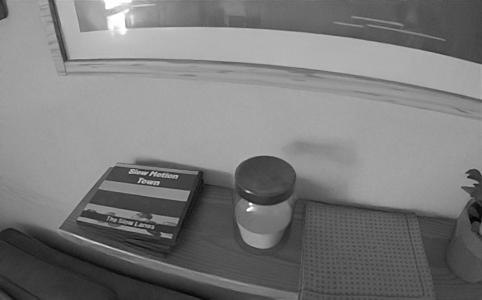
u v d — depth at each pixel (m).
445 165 0.307
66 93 0.405
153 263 0.332
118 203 0.362
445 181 0.320
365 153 0.332
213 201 0.405
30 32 0.350
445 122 0.276
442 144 0.293
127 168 0.419
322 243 0.329
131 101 0.381
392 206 0.369
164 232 0.324
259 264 0.321
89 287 0.584
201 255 0.334
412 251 0.306
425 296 0.257
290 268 0.315
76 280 0.597
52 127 0.464
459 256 0.267
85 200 0.410
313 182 0.381
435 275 0.284
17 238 0.726
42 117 0.456
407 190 0.346
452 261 0.281
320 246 0.326
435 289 0.270
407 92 0.256
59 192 0.597
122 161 0.463
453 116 0.269
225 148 0.387
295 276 0.306
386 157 0.327
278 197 0.274
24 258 0.633
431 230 0.338
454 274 0.280
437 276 0.283
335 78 0.271
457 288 0.265
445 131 0.282
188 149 0.406
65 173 0.540
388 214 0.355
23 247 0.699
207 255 0.334
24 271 0.593
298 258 0.325
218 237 0.355
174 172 0.409
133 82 0.361
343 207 0.373
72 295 0.555
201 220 0.378
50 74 0.390
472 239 0.242
